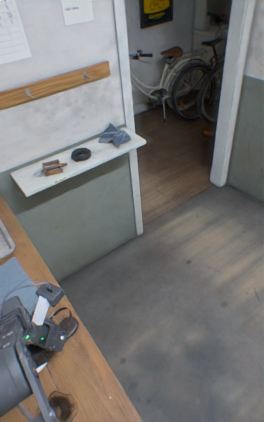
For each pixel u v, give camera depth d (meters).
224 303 2.031
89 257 2.318
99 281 2.226
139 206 2.340
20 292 1.142
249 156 2.581
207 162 3.232
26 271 1.213
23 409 0.472
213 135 3.630
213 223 2.571
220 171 2.802
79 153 1.668
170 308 2.031
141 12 3.501
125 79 1.701
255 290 2.086
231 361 1.767
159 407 1.628
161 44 3.889
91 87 1.620
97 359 0.945
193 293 2.100
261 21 2.027
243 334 1.874
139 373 1.754
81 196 1.960
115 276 2.248
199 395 1.655
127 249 2.428
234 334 1.878
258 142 2.446
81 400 0.868
